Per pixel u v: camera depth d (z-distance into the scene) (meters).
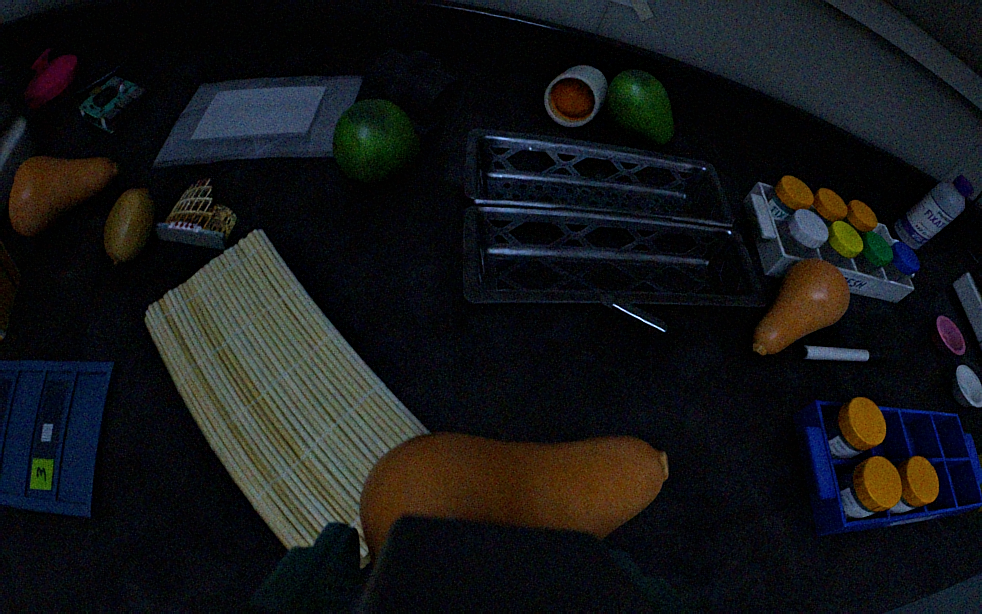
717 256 0.463
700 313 0.438
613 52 0.463
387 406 0.249
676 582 0.315
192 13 0.179
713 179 0.481
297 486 0.198
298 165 0.269
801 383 0.466
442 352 0.294
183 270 0.185
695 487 0.357
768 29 0.492
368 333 0.267
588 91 0.434
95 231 0.127
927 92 0.608
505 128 0.410
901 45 0.514
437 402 0.279
